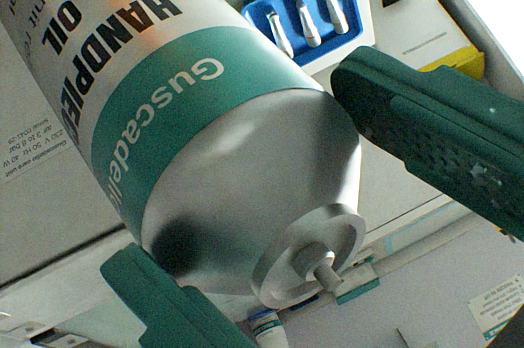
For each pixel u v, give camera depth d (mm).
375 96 163
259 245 151
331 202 155
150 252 162
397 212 1977
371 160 2057
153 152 154
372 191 2020
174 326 129
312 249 158
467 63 2173
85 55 179
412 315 2132
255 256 152
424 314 2124
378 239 1963
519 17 3118
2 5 225
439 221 2092
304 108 155
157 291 137
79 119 179
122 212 170
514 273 2100
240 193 148
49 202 487
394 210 1982
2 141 519
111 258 148
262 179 149
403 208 1978
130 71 167
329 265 162
